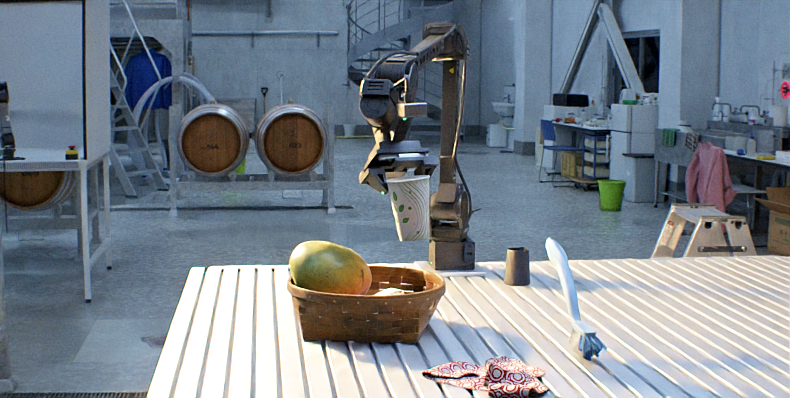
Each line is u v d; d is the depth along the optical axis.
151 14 12.857
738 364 1.614
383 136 1.824
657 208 10.119
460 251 2.357
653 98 10.991
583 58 14.255
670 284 2.255
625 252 7.572
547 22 16.152
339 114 20.896
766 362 1.626
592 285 2.244
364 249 7.619
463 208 2.330
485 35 20.735
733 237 4.049
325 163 10.183
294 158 9.361
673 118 10.481
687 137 9.316
